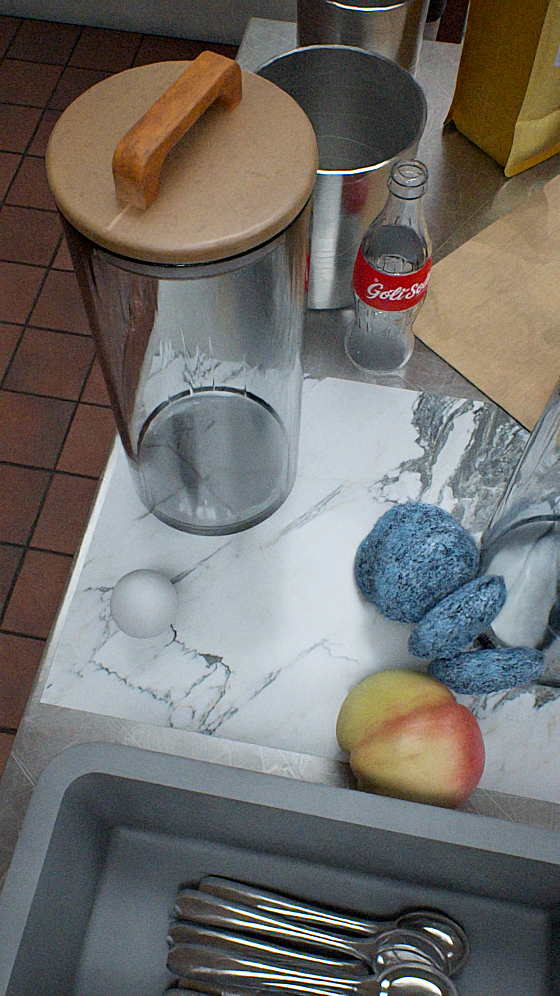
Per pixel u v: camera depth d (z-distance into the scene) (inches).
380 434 25.29
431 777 18.12
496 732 21.39
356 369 26.37
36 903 16.14
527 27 26.04
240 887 19.31
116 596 20.83
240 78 15.46
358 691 19.75
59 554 62.41
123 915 19.30
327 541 23.71
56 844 16.75
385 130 26.22
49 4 88.02
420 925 19.18
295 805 16.81
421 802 18.30
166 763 17.15
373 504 24.24
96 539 23.68
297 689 21.83
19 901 16.00
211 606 22.82
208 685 21.86
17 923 15.83
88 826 18.38
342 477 24.63
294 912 18.94
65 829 17.12
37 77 85.62
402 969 18.03
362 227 24.45
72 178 14.95
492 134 29.73
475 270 28.14
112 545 23.60
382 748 18.28
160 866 19.77
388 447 25.09
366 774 18.56
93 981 18.71
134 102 15.84
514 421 25.54
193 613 22.73
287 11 83.98
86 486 64.81
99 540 23.67
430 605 19.60
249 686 21.86
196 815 18.28
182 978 18.58
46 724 21.40
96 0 86.69
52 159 15.16
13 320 71.84
